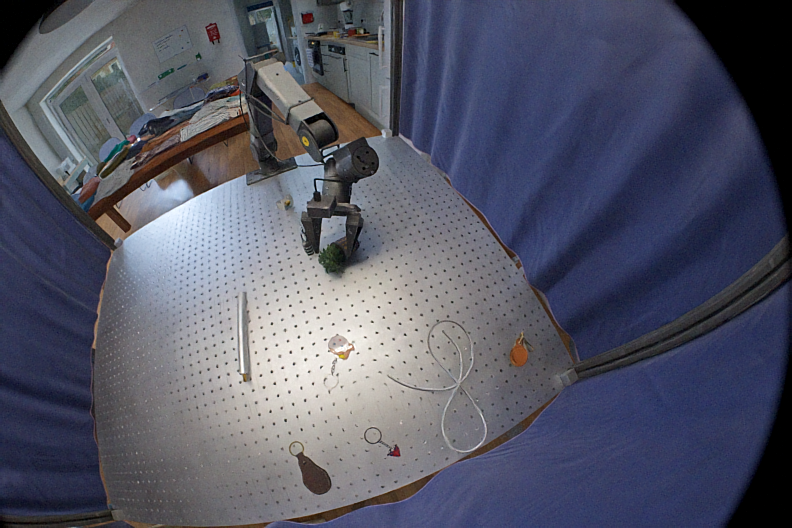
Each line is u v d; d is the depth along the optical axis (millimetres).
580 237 330
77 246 462
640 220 207
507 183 472
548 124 295
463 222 601
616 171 210
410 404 415
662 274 190
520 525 122
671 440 73
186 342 482
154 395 422
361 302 510
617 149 196
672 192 134
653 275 206
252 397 428
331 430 399
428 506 267
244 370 434
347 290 524
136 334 494
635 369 220
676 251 153
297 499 338
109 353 467
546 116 288
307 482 350
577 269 375
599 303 332
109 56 1044
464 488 249
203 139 949
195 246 615
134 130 1617
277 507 329
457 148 584
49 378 262
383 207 633
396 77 597
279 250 583
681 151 91
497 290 509
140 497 297
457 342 462
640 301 246
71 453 233
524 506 144
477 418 393
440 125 585
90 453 297
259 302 521
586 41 122
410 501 318
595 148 235
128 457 341
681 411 84
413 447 379
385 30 986
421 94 581
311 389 434
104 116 1819
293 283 538
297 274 549
